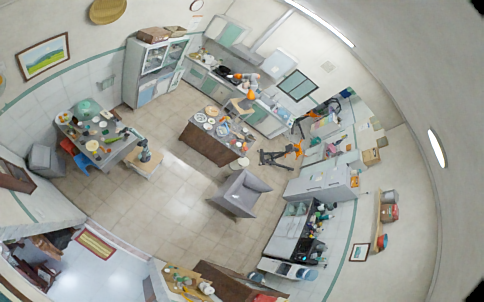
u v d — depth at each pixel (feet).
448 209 1.555
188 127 8.788
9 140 2.766
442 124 1.106
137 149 7.113
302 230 8.148
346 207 8.447
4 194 1.331
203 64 10.949
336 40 6.981
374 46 1.983
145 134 9.450
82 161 5.840
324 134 17.270
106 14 2.964
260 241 9.506
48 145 5.430
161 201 8.171
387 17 0.591
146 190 8.067
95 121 6.001
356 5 0.849
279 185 12.445
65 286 2.815
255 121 13.168
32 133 3.973
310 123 19.488
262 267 7.935
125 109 9.459
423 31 0.323
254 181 8.770
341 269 5.112
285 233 9.060
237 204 7.591
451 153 1.068
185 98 12.146
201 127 8.300
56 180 5.694
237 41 9.303
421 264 1.961
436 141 1.610
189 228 8.114
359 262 4.715
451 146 1.000
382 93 7.884
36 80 2.764
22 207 1.740
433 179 4.099
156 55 6.308
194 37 9.081
